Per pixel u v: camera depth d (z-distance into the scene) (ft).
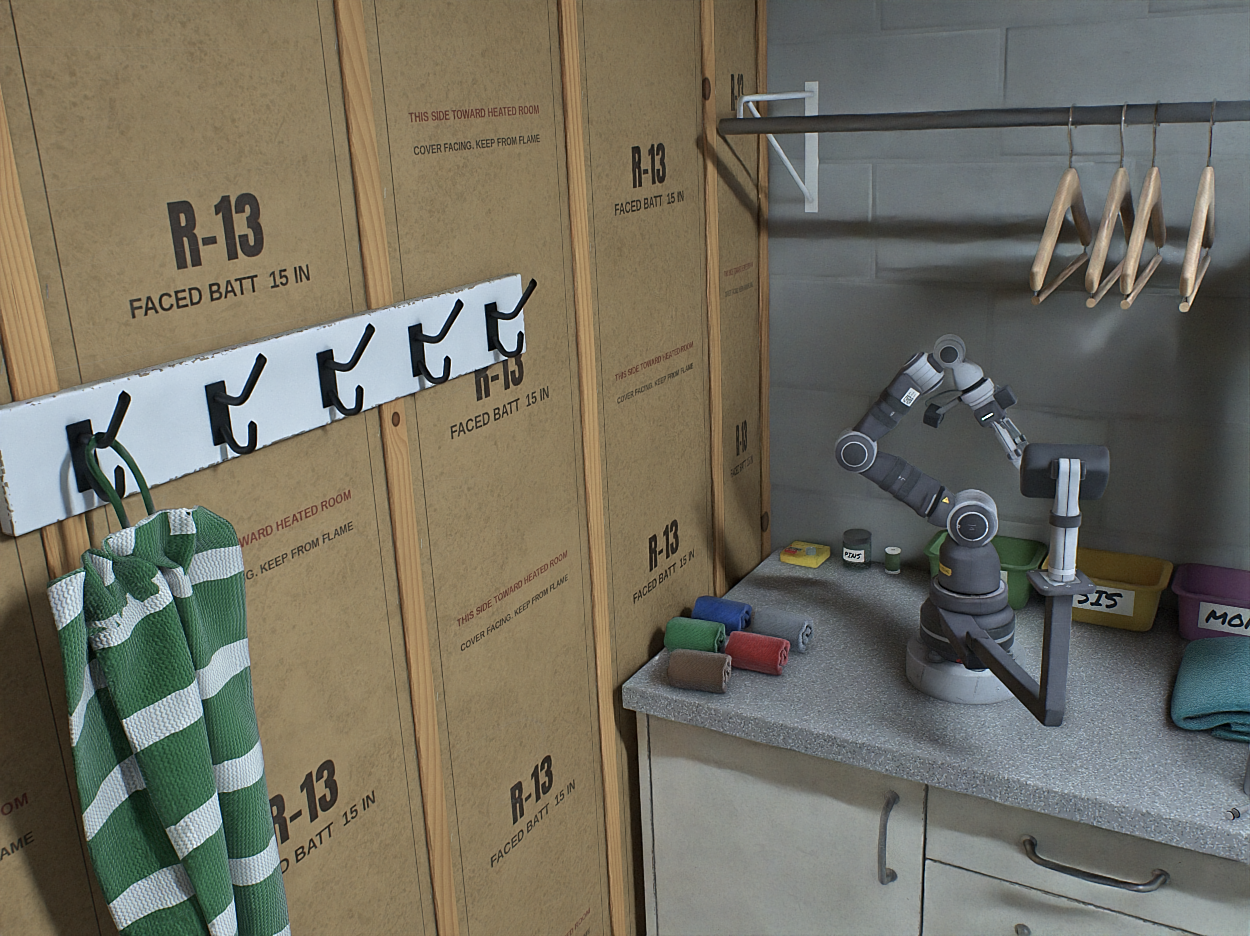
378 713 4.372
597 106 5.201
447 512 4.589
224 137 3.453
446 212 4.380
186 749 3.140
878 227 6.601
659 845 6.177
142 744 3.093
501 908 5.258
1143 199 4.760
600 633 5.738
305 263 3.791
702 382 6.444
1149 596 6.002
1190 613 5.922
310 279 3.818
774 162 6.815
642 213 5.653
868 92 6.419
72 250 3.079
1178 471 6.160
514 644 5.101
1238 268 5.754
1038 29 5.903
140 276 3.260
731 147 6.408
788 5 6.505
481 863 5.080
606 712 5.883
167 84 3.267
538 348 5.007
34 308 2.990
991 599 5.430
